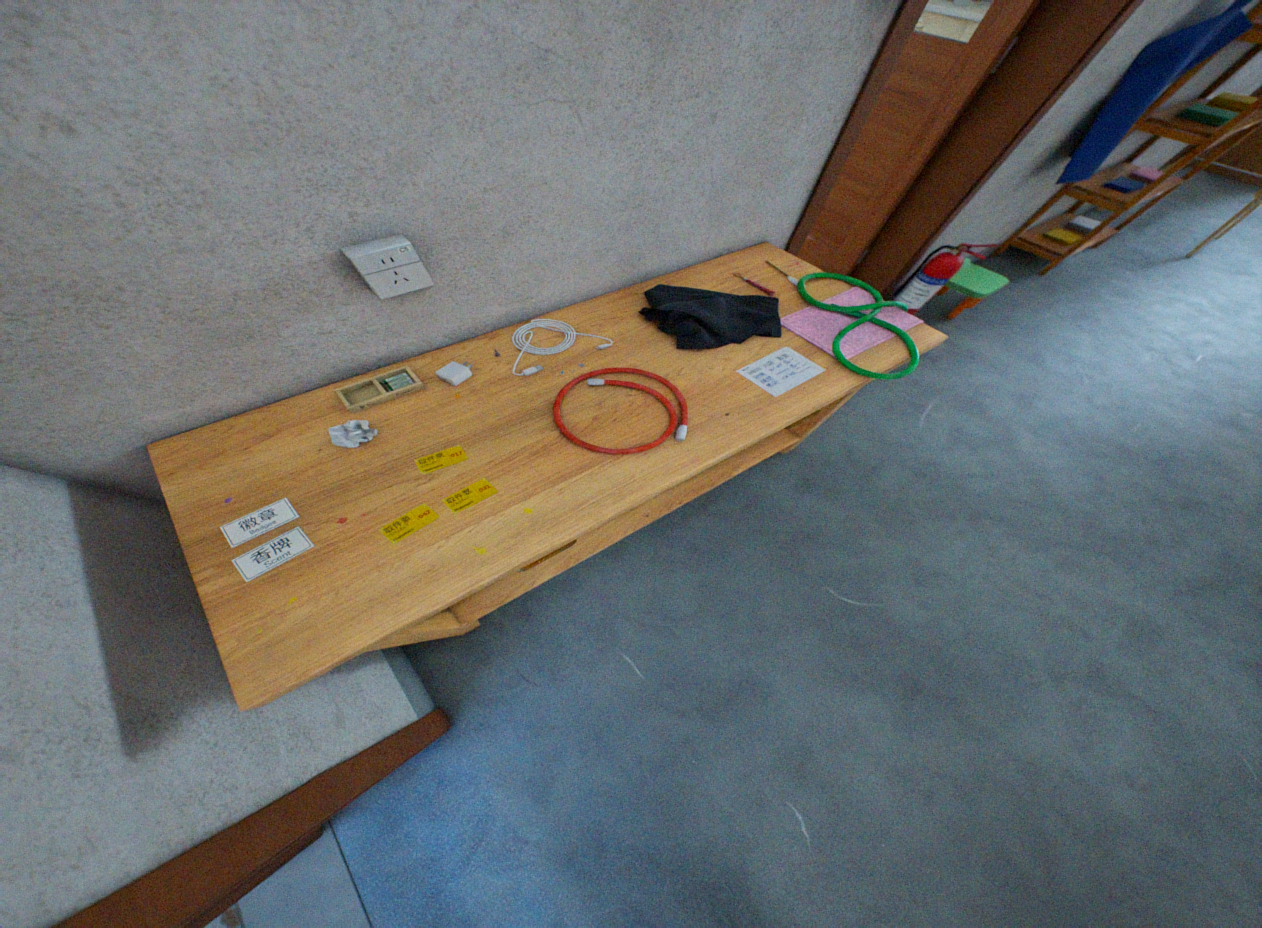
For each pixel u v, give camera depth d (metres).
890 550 1.358
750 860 0.924
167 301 0.515
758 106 0.726
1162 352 1.997
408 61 0.445
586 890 0.887
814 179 0.980
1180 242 2.628
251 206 0.479
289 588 0.543
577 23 0.493
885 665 1.162
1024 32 1.179
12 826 0.357
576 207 0.707
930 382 1.813
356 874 0.886
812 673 1.143
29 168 0.375
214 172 0.440
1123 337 2.051
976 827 0.972
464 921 0.854
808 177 0.962
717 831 0.949
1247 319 2.181
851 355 0.841
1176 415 1.761
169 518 0.765
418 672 1.105
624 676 1.119
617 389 0.767
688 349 0.837
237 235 0.496
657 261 0.935
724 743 1.044
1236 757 1.072
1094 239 2.339
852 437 1.621
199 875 0.427
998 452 1.608
